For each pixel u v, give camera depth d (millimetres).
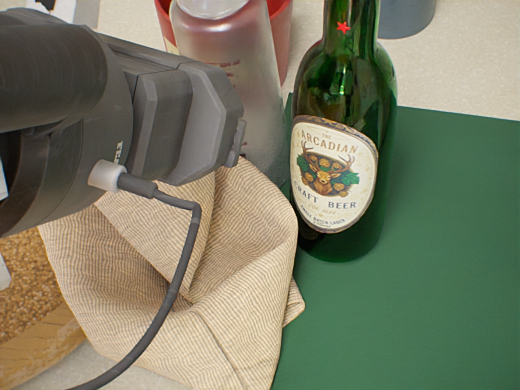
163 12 723
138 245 639
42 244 657
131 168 482
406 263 681
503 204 708
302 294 669
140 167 483
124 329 605
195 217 424
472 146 740
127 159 482
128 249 649
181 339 604
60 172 414
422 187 718
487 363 634
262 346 623
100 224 654
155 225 630
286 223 653
